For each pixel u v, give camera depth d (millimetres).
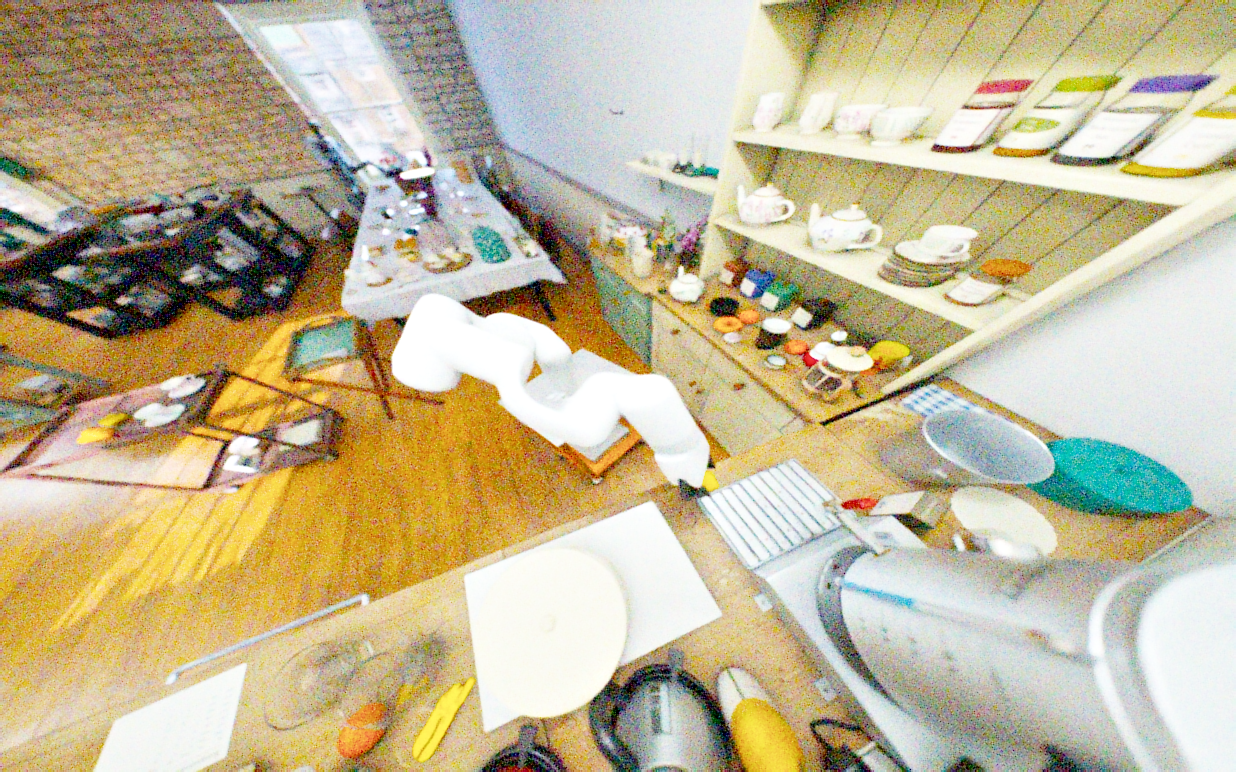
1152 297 537
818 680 487
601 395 368
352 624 591
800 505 669
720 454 1635
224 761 481
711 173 1172
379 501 1613
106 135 3340
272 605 1320
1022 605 231
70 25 2783
